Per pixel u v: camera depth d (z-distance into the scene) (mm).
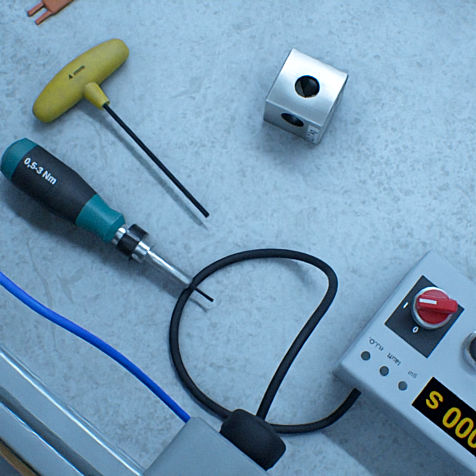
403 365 617
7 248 699
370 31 741
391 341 621
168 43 738
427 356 618
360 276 695
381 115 724
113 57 714
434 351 620
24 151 680
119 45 717
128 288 692
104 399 673
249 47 737
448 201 708
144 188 710
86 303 690
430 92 729
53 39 740
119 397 674
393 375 616
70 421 493
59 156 716
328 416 660
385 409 638
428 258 635
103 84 730
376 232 702
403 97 728
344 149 718
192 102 726
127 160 716
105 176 713
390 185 711
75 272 695
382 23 743
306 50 737
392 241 701
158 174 713
